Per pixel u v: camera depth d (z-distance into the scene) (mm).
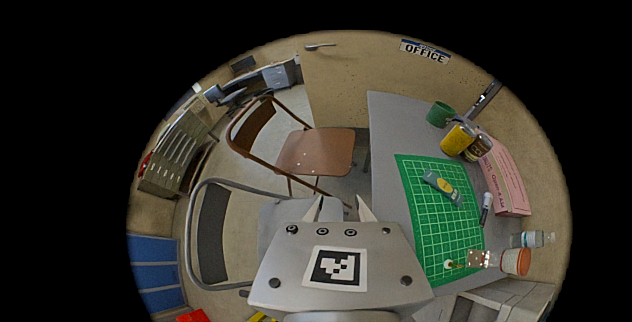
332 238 87
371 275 65
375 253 77
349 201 1037
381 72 319
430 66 183
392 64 244
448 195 277
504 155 254
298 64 813
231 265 942
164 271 563
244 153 355
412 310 59
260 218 550
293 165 587
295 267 66
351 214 1024
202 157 982
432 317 464
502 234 286
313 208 156
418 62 182
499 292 234
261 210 555
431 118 309
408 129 323
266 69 643
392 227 98
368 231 94
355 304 52
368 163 928
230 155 1098
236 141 321
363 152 1103
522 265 169
